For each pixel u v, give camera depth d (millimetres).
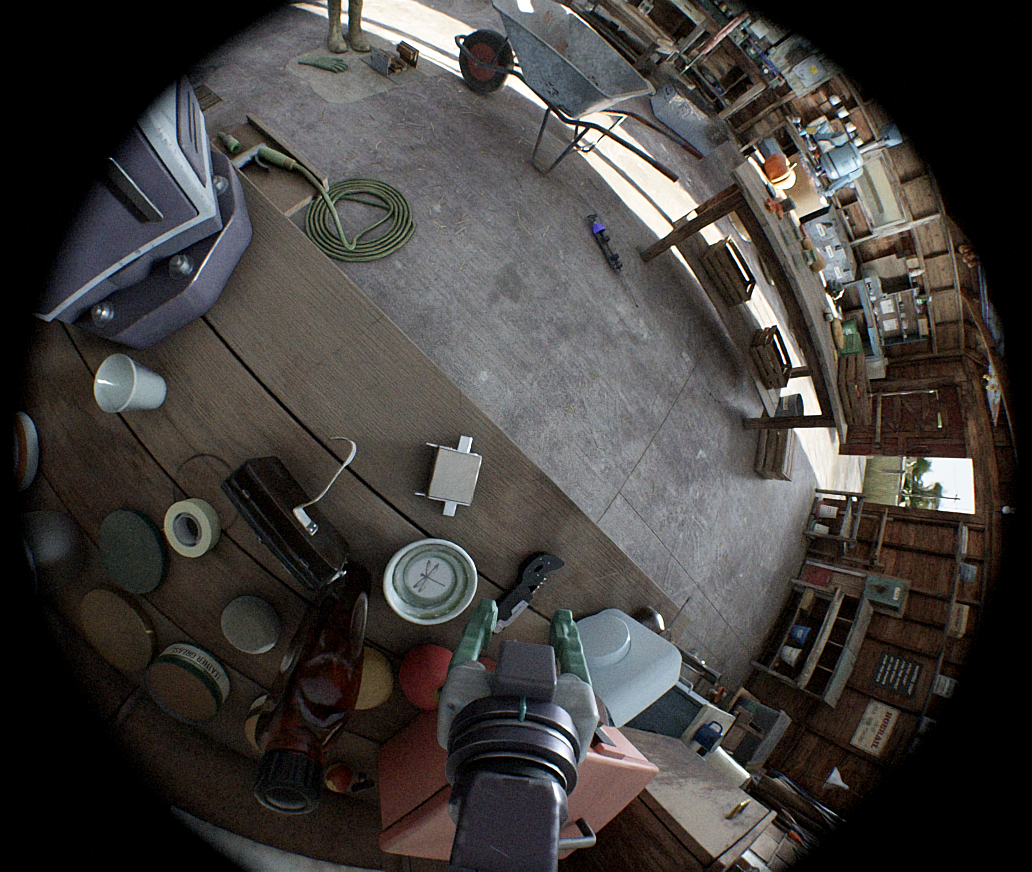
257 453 231
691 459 1760
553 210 1350
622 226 1541
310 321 246
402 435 286
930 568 1569
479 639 204
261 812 146
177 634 183
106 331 126
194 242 154
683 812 265
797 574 2888
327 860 139
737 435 2008
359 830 202
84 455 143
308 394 249
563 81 802
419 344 1120
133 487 172
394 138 1007
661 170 955
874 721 1203
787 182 944
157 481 185
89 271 87
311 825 171
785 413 2159
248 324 221
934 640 1165
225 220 167
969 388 1738
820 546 2947
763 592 2405
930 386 2388
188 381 198
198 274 164
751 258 2275
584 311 1420
